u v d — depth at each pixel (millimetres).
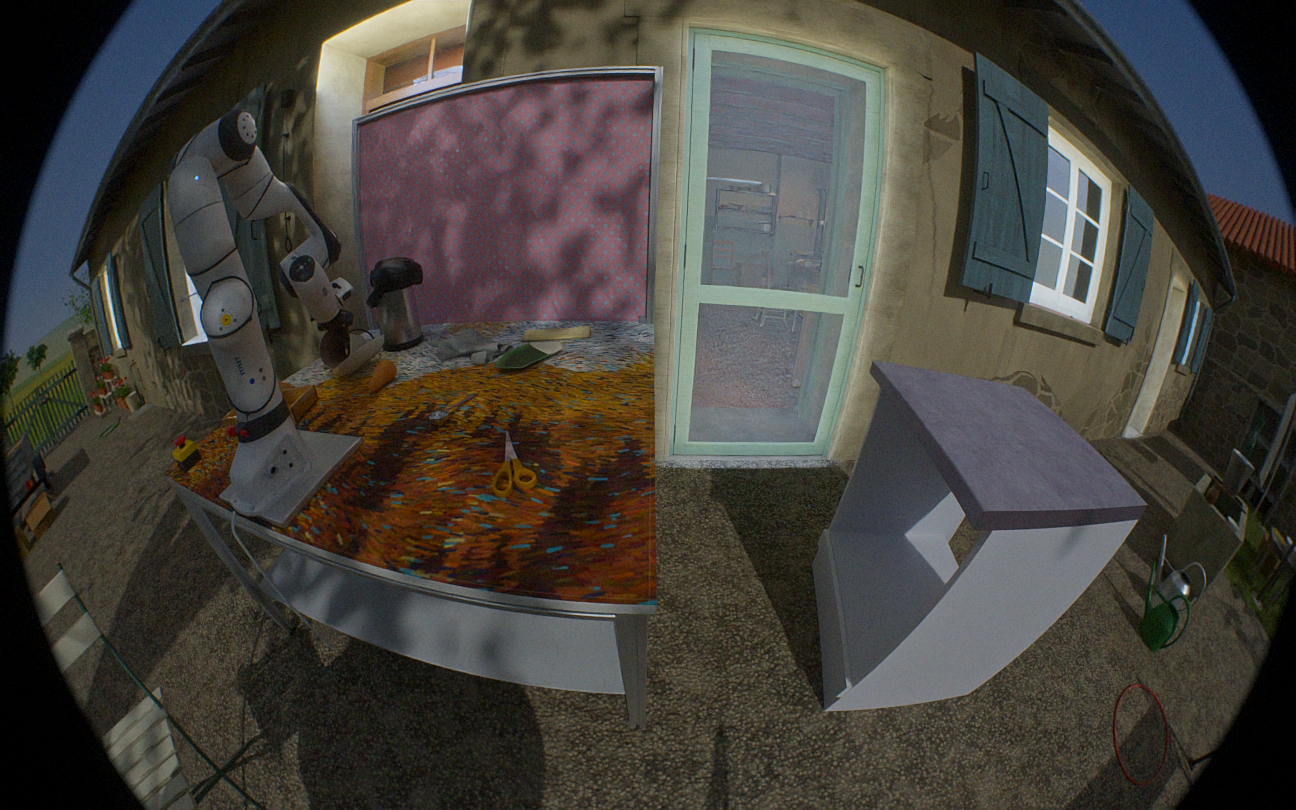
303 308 1453
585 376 971
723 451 1917
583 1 911
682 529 1464
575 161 1170
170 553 628
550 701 794
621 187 1223
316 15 640
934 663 576
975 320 1535
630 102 1071
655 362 1642
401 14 844
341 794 326
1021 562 405
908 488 1035
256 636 618
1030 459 477
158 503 803
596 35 998
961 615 484
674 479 1755
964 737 540
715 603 1144
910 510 1071
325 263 619
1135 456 1656
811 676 869
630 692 575
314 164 1101
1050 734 381
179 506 892
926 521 1078
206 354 1516
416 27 1009
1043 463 462
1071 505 350
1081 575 391
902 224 1332
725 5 920
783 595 1162
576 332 1292
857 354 1634
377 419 720
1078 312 1562
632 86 1041
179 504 903
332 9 657
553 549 462
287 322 1481
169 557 607
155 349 1410
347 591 766
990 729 522
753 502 1616
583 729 728
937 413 639
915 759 539
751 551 1357
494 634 772
